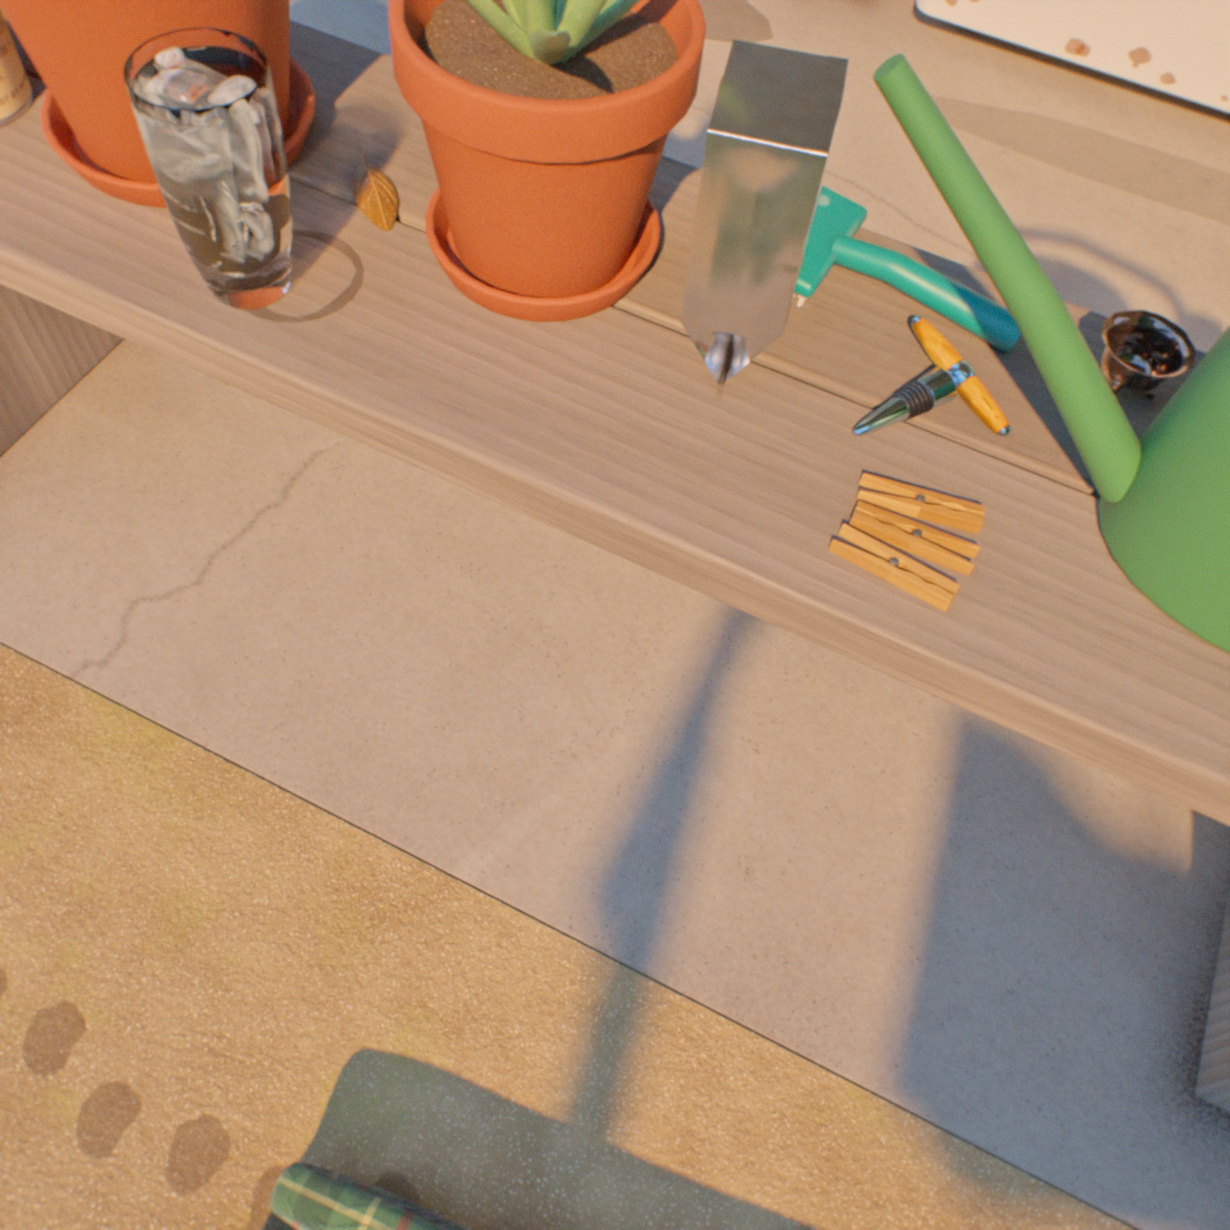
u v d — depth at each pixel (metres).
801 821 1.041
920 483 0.682
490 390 0.699
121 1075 0.884
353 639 1.113
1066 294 1.462
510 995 0.937
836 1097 0.912
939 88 1.695
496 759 1.054
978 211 0.537
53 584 1.123
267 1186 0.850
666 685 1.109
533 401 0.696
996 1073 0.932
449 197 0.689
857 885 1.011
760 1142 0.890
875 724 1.101
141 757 1.029
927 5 1.715
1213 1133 0.918
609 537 0.670
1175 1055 0.950
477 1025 0.923
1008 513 0.674
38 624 1.098
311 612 1.126
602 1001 0.940
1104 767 0.622
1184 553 0.606
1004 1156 0.898
